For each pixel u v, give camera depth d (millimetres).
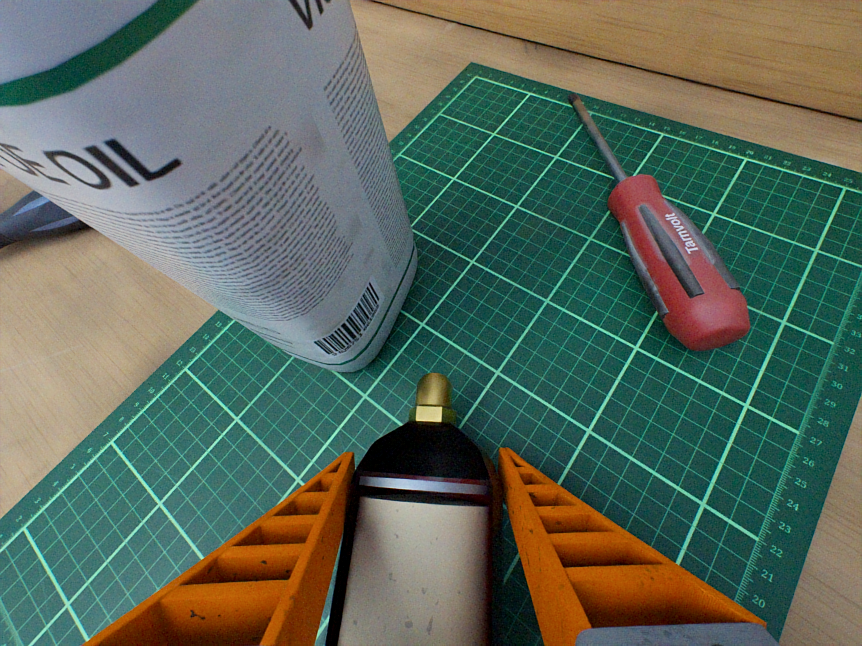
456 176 243
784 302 178
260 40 74
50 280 254
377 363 192
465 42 314
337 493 114
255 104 77
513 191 231
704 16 226
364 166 123
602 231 210
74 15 50
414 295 207
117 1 53
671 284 159
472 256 214
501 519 124
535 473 124
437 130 266
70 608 161
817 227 193
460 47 312
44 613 162
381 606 103
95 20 52
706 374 168
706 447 156
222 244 87
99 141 60
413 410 144
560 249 208
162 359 214
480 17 309
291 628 75
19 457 199
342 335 150
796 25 206
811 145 220
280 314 119
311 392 190
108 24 53
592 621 84
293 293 113
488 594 109
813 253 187
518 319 193
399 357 192
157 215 75
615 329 183
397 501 113
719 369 169
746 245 194
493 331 191
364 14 356
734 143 224
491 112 267
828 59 209
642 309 186
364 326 162
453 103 277
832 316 172
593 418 166
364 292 150
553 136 248
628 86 263
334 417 183
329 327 140
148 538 169
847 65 207
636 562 92
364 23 349
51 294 248
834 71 211
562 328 187
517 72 287
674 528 145
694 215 206
